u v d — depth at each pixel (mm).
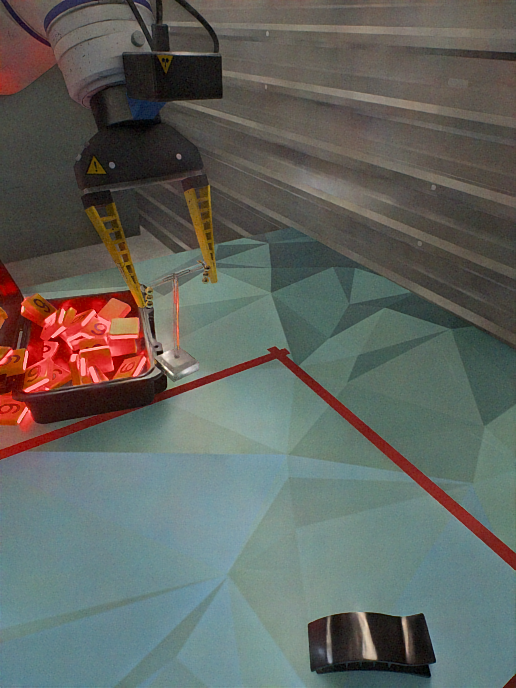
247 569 490
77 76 392
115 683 404
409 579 485
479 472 602
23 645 427
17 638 432
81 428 655
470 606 463
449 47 995
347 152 1354
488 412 697
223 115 1852
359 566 495
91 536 519
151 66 327
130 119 411
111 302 817
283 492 572
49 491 567
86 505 552
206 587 474
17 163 2461
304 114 1469
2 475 586
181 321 893
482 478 595
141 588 472
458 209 1122
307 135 1488
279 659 422
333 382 749
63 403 637
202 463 607
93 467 598
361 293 998
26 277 2546
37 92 2351
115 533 522
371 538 522
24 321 749
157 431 653
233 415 682
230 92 1775
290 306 947
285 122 1559
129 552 504
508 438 653
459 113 1033
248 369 773
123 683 404
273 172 1701
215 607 458
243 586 476
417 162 1177
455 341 852
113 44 381
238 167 1865
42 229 2704
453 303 1220
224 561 497
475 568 496
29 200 2586
